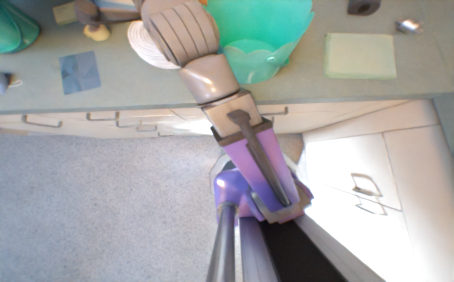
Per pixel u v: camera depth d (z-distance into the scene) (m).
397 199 0.457
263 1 0.275
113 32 0.391
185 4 0.145
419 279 0.414
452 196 0.340
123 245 1.071
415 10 0.357
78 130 0.756
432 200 0.375
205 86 0.181
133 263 1.045
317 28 0.361
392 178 0.469
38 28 0.399
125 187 1.152
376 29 0.352
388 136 0.474
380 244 0.519
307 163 1.007
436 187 0.367
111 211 1.122
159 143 1.208
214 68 0.173
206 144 1.187
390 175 0.474
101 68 0.371
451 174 0.340
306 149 1.011
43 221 1.134
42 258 1.082
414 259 0.423
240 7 0.287
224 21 0.303
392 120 0.460
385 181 0.491
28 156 1.245
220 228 0.388
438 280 0.372
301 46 0.354
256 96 0.334
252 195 0.421
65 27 0.402
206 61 0.173
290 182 0.317
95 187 1.164
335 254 0.331
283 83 0.337
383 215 0.489
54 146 1.250
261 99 0.333
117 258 1.057
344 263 0.304
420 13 0.355
